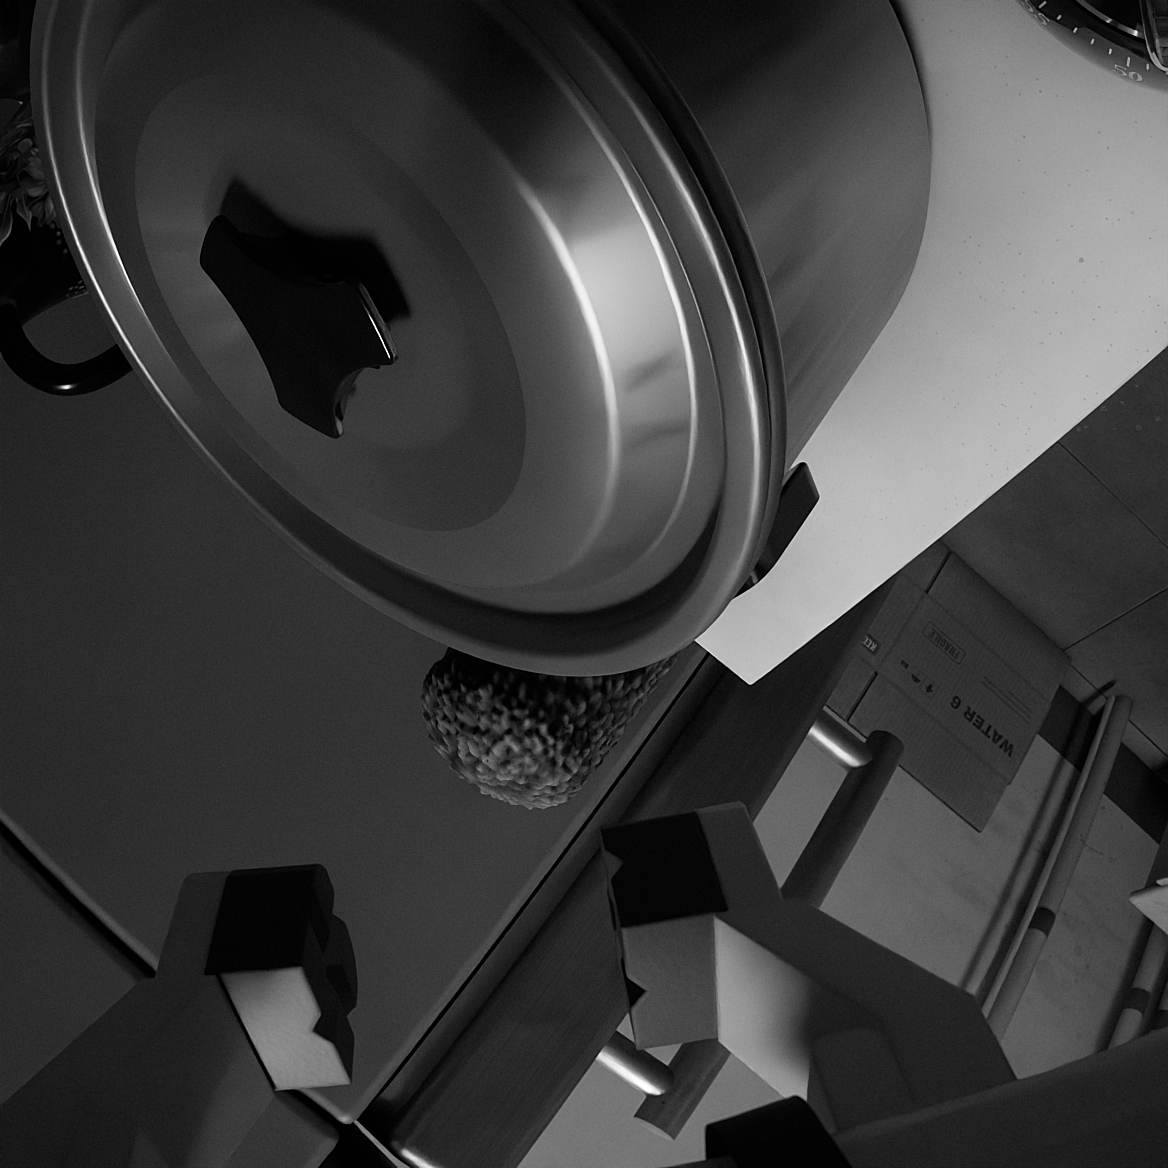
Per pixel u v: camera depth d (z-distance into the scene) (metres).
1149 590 1.287
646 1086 0.416
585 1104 1.052
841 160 0.163
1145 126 0.174
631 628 0.215
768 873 0.089
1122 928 1.365
